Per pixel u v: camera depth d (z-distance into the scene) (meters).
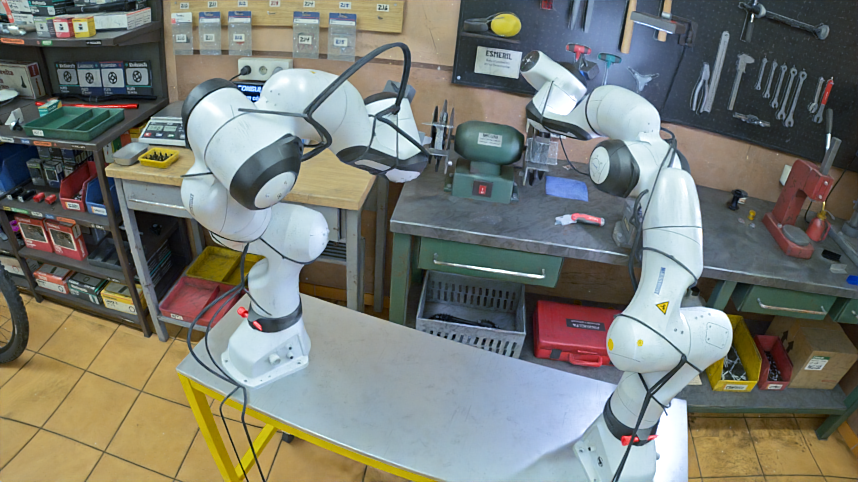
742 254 1.474
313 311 1.269
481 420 1.037
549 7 1.591
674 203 0.783
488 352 1.213
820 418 1.957
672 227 0.780
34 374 1.719
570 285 2.266
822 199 1.407
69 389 1.701
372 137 0.827
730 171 1.865
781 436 1.870
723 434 1.897
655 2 1.544
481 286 2.076
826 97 1.590
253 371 1.035
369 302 2.442
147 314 2.070
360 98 0.797
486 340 1.836
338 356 1.150
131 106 1.806
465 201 1.559
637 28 1.608
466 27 1.583
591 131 1.040
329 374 1.100
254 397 1.013
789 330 1.906
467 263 1.483
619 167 0.848
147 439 1.608
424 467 0.924
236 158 0.617
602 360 1.899
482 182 1.544
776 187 1.867
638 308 0.785
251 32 1.781
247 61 1.803
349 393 1.062
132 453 1.538
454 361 1.178
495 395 1.100
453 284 2.271
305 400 1.029
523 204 1.582
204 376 1.036
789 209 1.561
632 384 0.859
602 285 2.247
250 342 1.037
